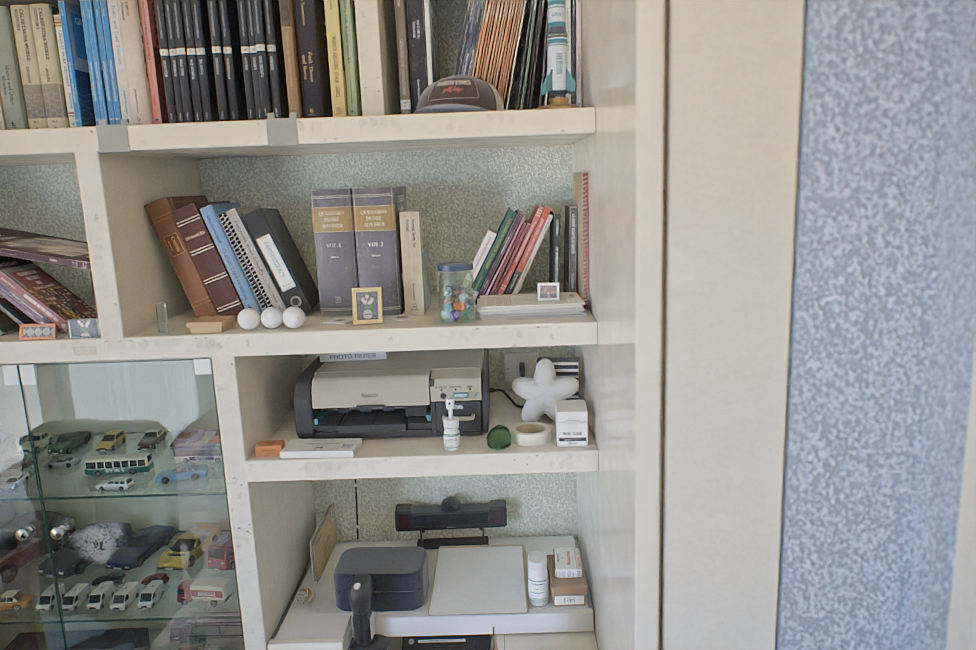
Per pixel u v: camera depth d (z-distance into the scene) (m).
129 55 1.473
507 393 1.876
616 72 1.093
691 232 0.976
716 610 1.087
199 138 1.347
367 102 1.486
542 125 1.337
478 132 1.340
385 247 1.524
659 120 0.948
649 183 0.964
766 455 1.038
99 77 1.495
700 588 1.080
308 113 1.510
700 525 1.060
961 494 0.922
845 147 0.951
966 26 0.900
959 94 0.917
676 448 1.037
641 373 1.016
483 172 1.804
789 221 0.972
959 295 0.932
